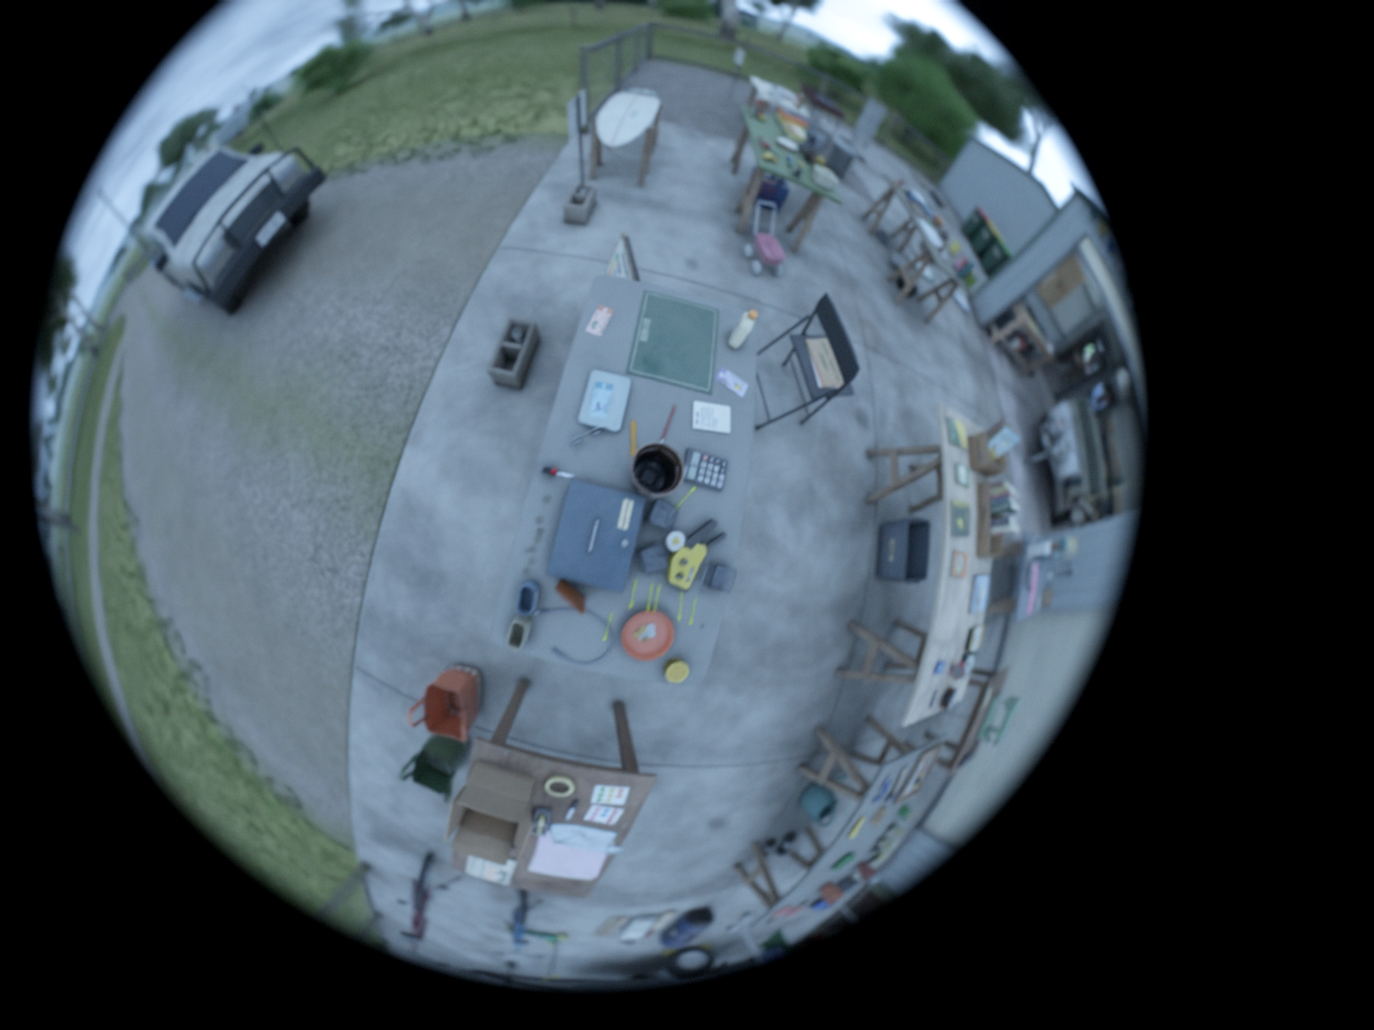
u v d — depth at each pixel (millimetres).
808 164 1838
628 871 866
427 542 1692
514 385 1931
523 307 2171
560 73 4133
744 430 1129
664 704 1409
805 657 1448
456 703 1390
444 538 1702
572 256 2334
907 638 1388
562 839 618
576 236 2400
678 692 1431
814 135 1703
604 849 584
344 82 6092
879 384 2024
